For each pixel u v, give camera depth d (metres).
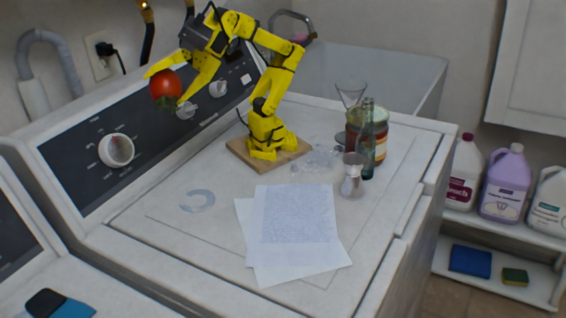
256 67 1.180
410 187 0.813
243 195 0.821
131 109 0.867
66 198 0.741
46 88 0.914
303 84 1.656
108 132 0.821
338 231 0.723
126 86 0.877
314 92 1.752
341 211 0.765
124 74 0.984
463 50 1.495
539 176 1.427
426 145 0.931
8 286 0.649
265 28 1.617
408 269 0.782
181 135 0.953
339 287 0.628
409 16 1.533
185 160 0.944
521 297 1.590
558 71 1.245
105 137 0.802
